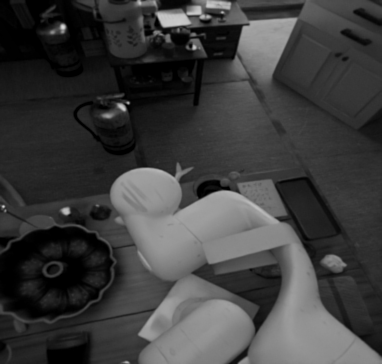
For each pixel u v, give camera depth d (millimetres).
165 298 724
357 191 1709
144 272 763
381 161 1833
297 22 1767
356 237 1558
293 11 2689
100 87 2061
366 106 1797
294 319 236
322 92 1962
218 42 2108
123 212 315
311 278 266
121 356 664
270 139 1884
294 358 221
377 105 1734
